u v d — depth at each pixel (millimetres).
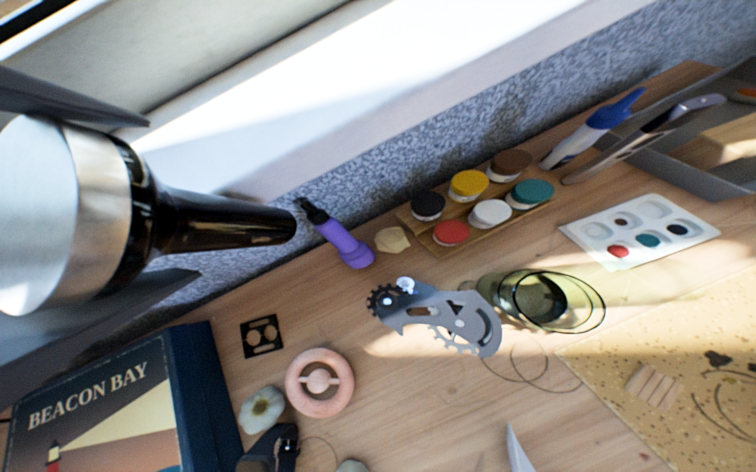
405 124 117
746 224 224
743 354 188
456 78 103
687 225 230
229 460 231
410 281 259
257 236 86
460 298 216
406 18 121
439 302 220
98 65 119
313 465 228
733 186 214
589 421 195
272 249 300
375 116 102
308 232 304
